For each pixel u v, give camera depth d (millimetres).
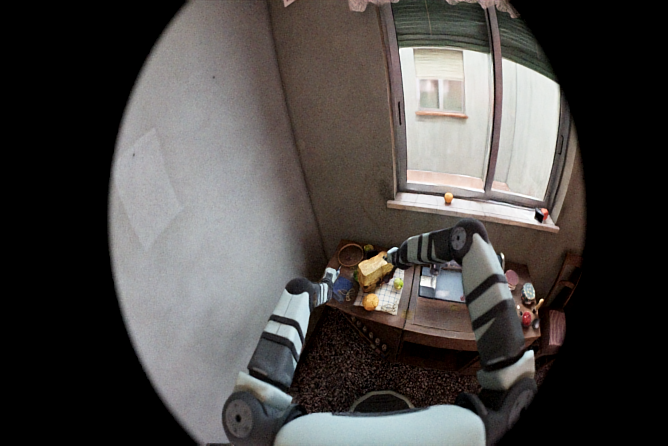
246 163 748
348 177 1032
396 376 1073
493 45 371
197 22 271
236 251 735
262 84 735
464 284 249
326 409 951
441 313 707
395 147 900
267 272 940
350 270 1039
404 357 1117
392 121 804
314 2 521
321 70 739
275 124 883
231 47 494
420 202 913
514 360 109
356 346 1342
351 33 581
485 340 169
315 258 1416
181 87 344
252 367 210
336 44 635
